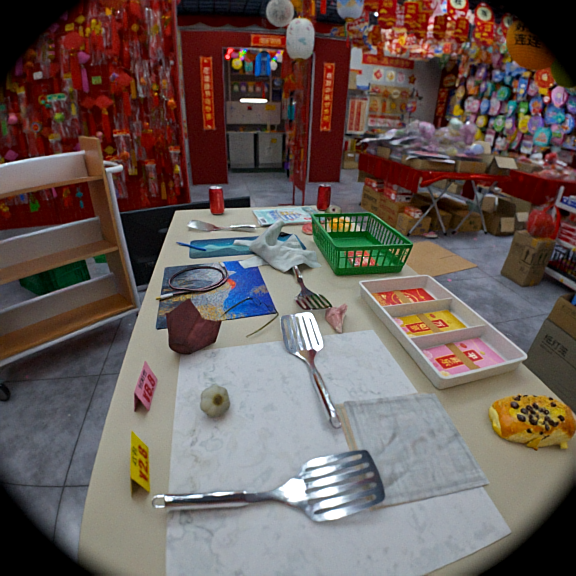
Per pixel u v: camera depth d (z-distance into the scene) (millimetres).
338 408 495
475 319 681
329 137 5461
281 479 392
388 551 314
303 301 758
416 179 3032
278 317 717
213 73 4577
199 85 4621
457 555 301
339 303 778
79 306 1703
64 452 1119
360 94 7355
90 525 320
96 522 325
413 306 727
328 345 632
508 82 4162
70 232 1540
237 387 529
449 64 7063
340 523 344
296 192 5125
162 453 418
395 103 7569
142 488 371
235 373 558
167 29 1970
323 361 591
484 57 4438
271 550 316
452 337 640
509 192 3873
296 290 829
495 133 4755
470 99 4993
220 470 400
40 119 2202
